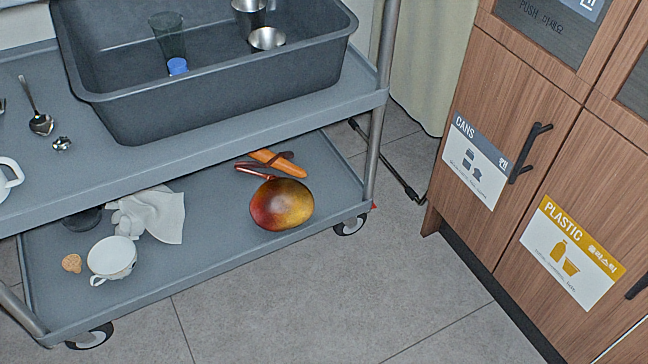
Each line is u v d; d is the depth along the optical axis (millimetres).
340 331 1164
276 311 1195
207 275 1082
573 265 842
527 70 781
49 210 752
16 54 1014
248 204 1214
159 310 1190
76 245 1125
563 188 801
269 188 1097
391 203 1423
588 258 805
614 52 639
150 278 1073
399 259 1299
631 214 702
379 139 1052
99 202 789
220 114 883
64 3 930
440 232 1351
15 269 1257
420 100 1268
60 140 830
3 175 764
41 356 1111
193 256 1112
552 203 834
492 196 975
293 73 890
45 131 872
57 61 1012
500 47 815
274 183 1103
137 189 809
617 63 640
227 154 854
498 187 948
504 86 839
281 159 1264
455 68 1114
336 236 1343
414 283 1253
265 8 1026
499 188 947
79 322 983
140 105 783
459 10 1016
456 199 1096
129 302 1013
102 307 1026
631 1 596
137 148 852
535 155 831
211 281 1245
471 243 1105
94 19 981
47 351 1119
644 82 621
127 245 1087
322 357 1123
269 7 1140
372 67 987
